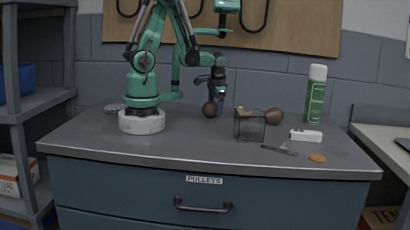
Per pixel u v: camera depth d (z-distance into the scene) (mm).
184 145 784
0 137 1328
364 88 1139
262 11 1069
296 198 726
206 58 890
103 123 907
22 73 983
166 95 952
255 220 753
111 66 1184
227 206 719
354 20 1063
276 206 736
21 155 841
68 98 1132
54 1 922
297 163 712
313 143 851
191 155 726
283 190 721
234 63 1150
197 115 1055
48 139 744
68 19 1080
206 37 1112
